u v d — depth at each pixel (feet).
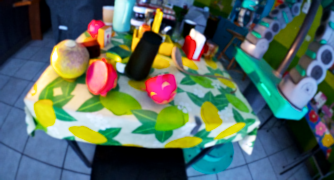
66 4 2.985
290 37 5.750
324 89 3.636
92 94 1.070
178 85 1.551
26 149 1.747
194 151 3.341
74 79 1.121
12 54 3.530
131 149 1.695
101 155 1.472
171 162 1.708
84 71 1.143
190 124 1.163
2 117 1.763
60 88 0.976
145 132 1.141
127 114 1.041
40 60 4.150
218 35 11.345
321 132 2.154
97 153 1.478
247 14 8.712
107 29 1.631
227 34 10.060
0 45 2.536
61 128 0.961
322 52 0.897
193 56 2.208
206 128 1.243
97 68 1.026
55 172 1.812
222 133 1.375
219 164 3.157
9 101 2.235
